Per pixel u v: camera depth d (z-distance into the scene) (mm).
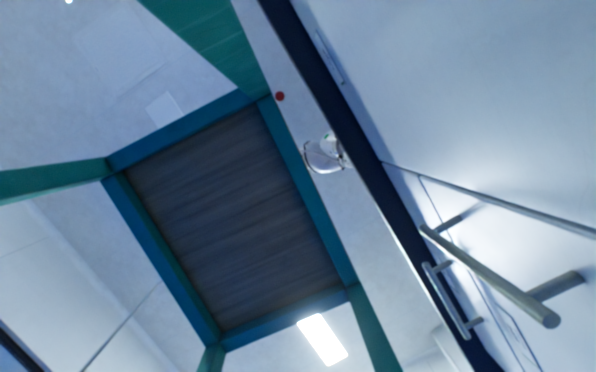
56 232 2791
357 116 482
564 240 181
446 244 280
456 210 313
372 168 525
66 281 2651
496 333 453
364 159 522
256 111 489
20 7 2369
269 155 505
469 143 215
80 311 2614
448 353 2773
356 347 3107
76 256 2844
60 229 2788
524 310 187
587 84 116
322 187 2716
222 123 493
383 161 523
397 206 542
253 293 564
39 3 2363
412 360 3145
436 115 236
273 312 565
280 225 534
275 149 503
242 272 554
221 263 550
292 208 527
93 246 2829
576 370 273
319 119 2579
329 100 499
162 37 2421
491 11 136
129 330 2953
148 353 3005
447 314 593
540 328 291
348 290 518
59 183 368
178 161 506
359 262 2887
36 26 2399
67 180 382
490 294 370
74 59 2454
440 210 362
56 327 2375
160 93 2519
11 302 2202
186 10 124
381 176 529
